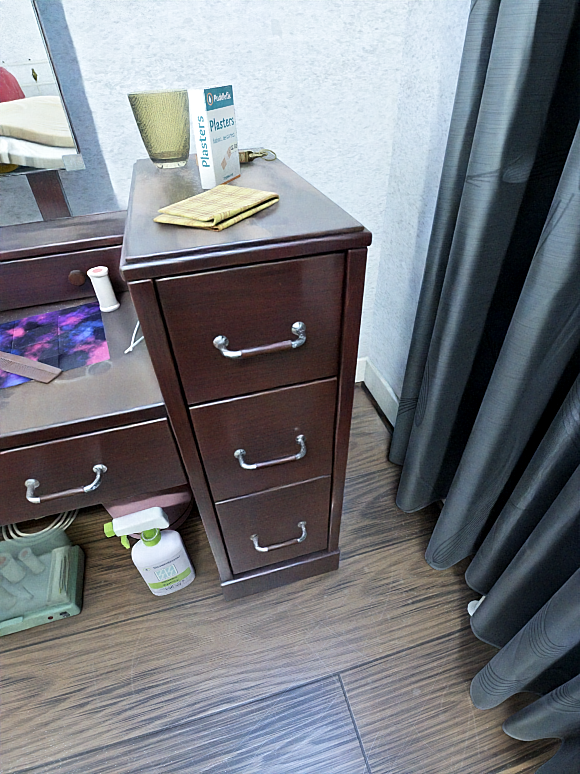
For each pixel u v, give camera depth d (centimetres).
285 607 77.5
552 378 45.4
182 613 77.2
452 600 77.3
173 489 82.6
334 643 72.4
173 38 65.6
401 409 80.4
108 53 64.6
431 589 79.1
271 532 67.9
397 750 60.4
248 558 71.4
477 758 59.2
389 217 93.7
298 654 71.3
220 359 43.0
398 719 63.5
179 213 39.6
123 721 64.3
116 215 68.8
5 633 73.5
